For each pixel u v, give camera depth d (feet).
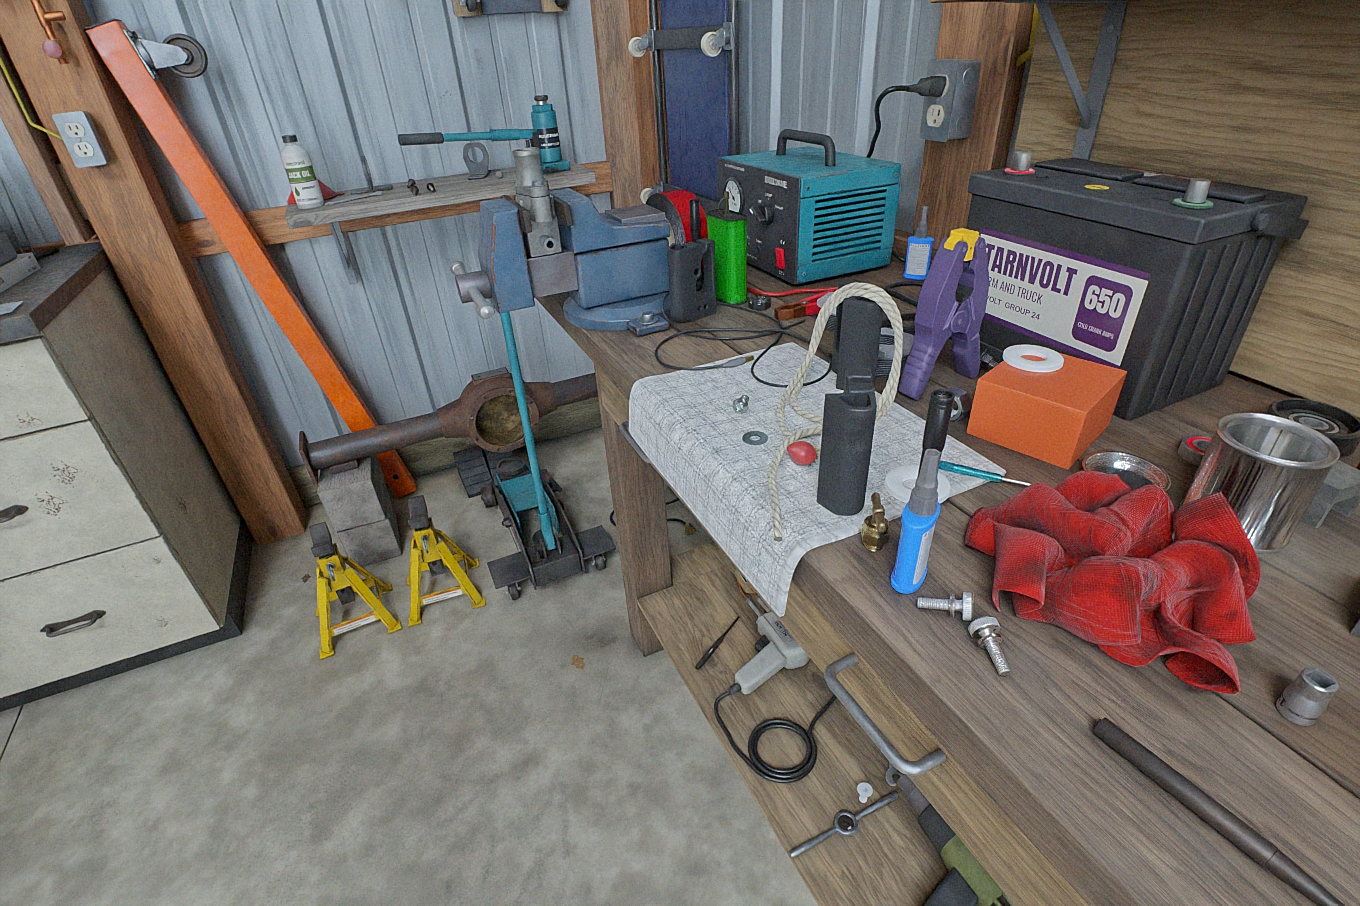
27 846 4.010
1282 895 0.952
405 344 6.765
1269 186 2.076
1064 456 1.898
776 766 3.607
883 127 3.784
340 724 4.722
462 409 6.086
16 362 3.735
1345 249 1.944
